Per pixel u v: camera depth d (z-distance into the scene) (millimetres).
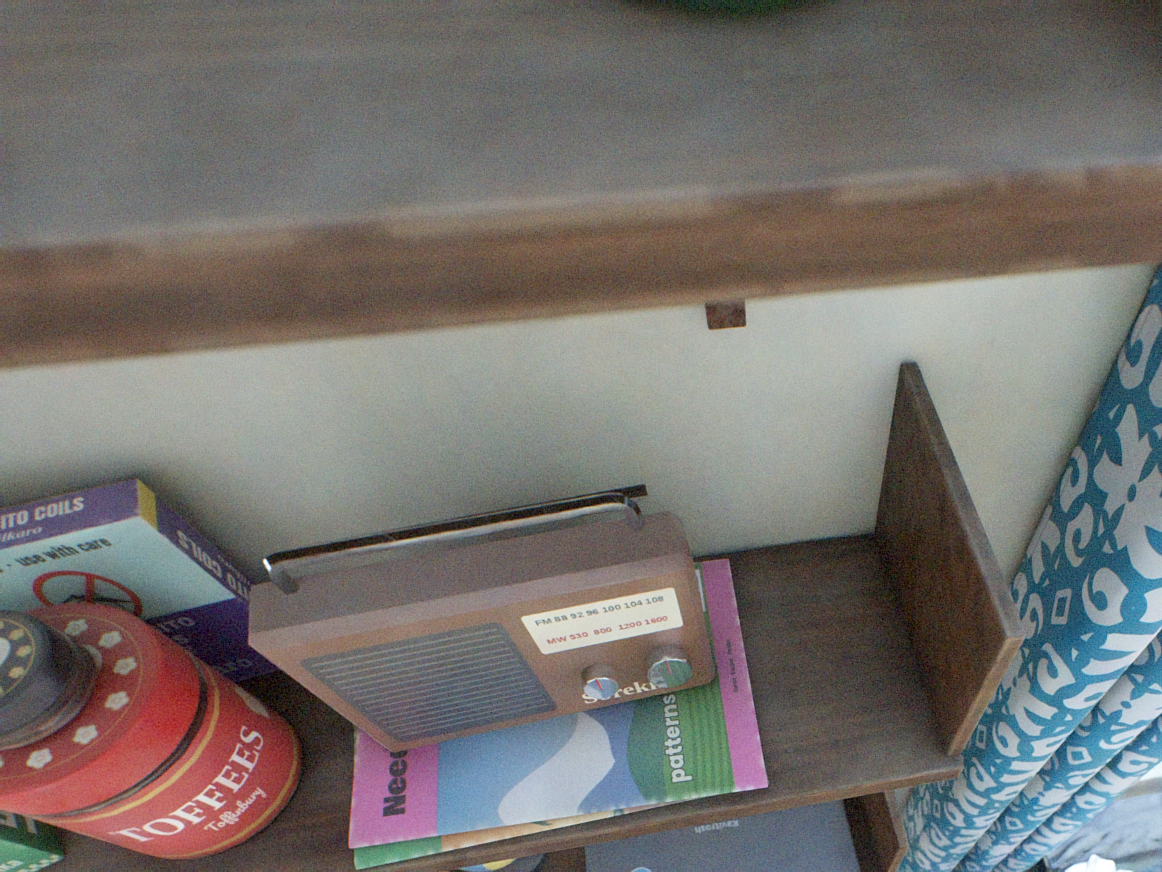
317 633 304
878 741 434
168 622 378
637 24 146
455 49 139
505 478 401
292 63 134
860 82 140
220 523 389
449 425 364
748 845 733
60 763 299
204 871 386
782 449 422
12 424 319
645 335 341
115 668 318
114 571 342
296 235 116
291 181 119
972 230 138
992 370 401
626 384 363
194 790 345
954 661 383
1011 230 139
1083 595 446
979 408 425
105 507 324
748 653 456
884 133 133
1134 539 385
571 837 403
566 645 356
